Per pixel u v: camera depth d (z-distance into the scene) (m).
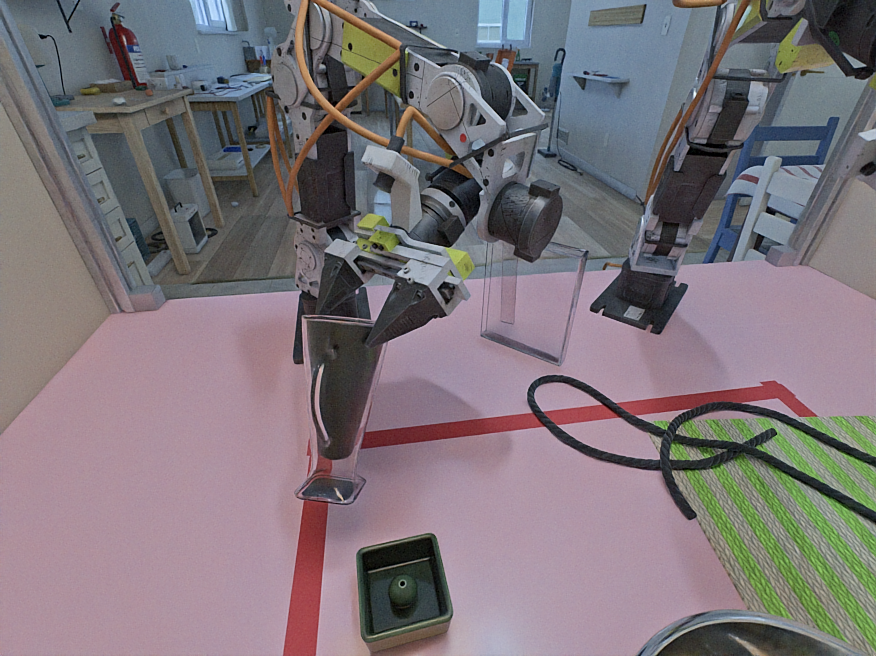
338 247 0.444
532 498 0.463
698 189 0.610
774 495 0.464
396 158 0.337
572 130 4.574
